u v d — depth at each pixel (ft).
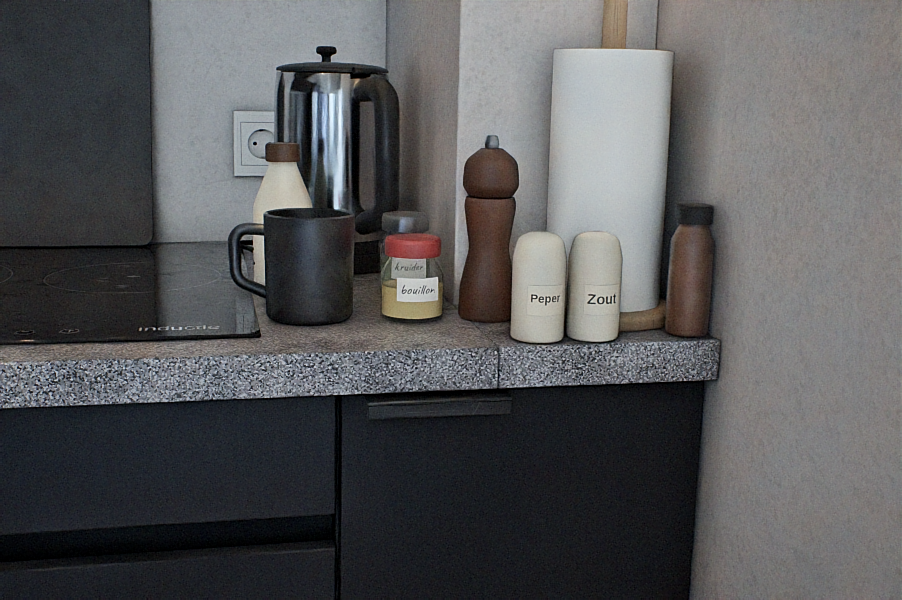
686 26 3.219
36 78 4.277
